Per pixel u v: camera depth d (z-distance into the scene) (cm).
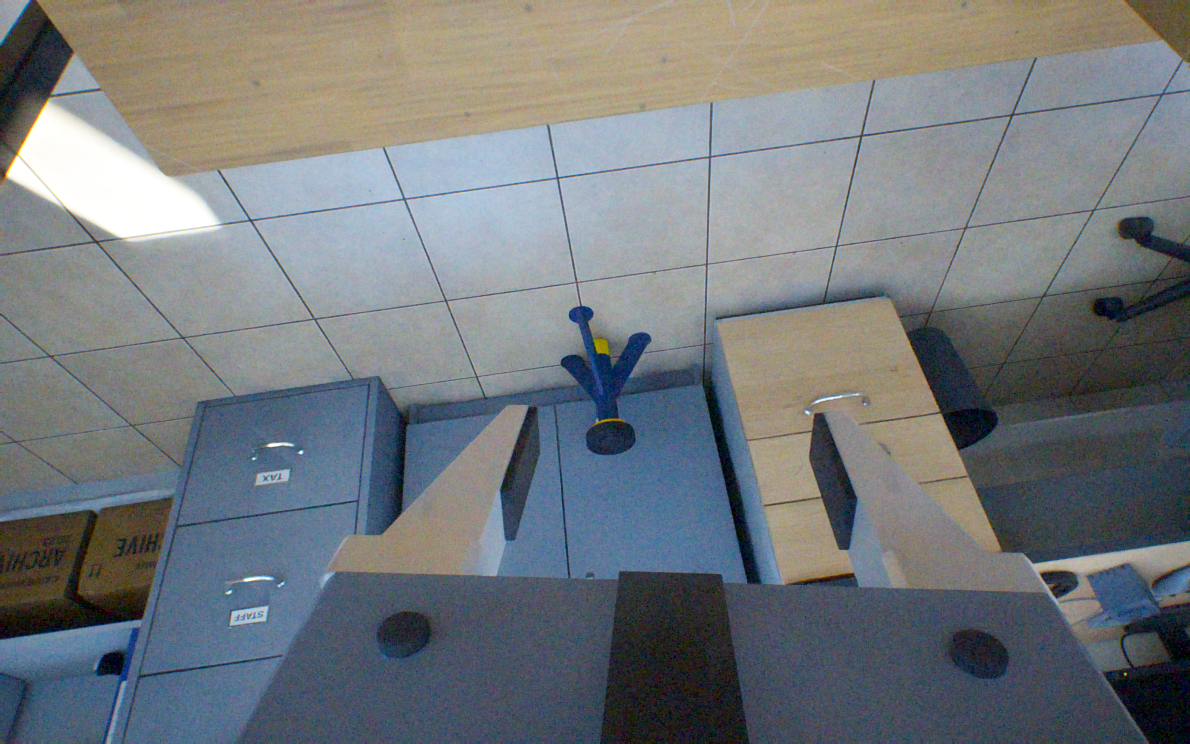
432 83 37.0
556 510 175.5
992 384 228.0
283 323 168.0
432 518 12.5
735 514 192.3
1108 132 151.8
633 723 6.9
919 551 11.4
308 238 148.8
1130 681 169.0
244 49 34.5
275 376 182.7
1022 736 7.6
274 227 145.6
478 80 37.2
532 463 15.8
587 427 188.2
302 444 177.1
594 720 7.8
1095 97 144.3
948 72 135.6
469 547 11.5
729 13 36.0
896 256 174.8
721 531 169.5
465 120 38.9
